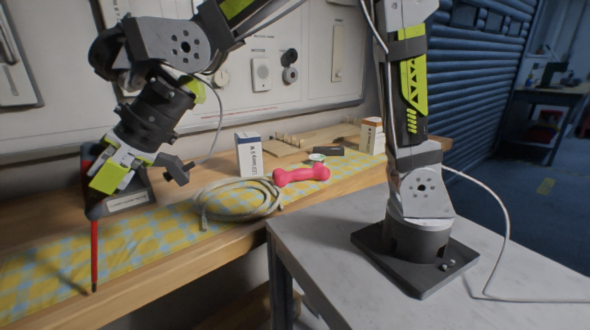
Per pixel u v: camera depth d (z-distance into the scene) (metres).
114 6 0.597
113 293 0.376
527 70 3.635
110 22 0.601
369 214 0.521
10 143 0.583
